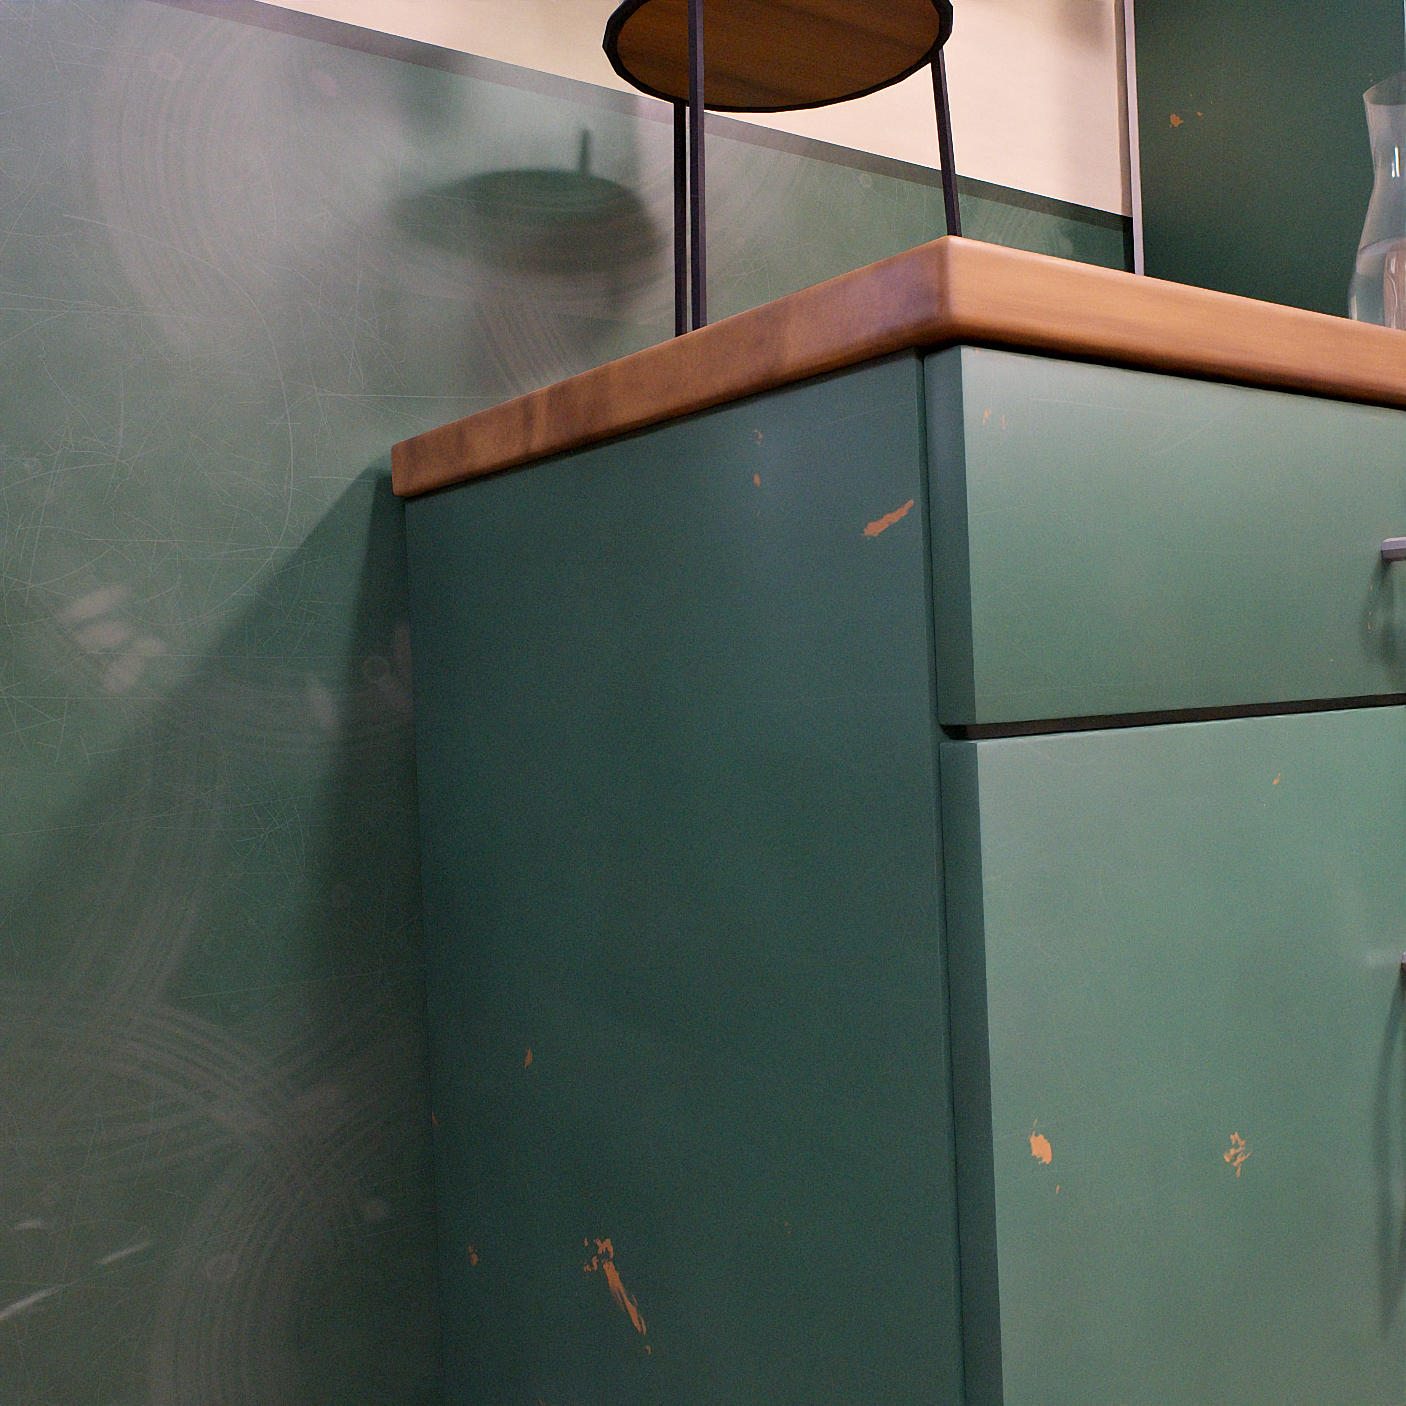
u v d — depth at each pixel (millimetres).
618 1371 657
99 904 716
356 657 797
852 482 508
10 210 697
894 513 491
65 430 710
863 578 505
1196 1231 532
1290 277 1079
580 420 636
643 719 619
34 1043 697
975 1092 475
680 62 811
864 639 506
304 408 782
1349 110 1037
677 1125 611
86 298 717
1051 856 488
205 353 751
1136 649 517
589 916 661
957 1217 486
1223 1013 544
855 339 492
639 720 622
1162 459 528
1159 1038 521
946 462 474
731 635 567
